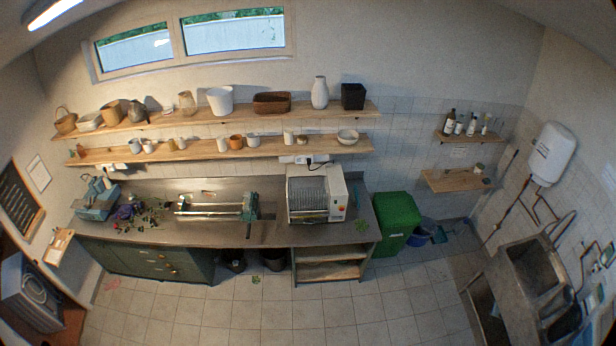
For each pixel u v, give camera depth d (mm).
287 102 1582
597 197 942
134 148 1774
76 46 1317
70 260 1750
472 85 1734
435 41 1522
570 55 1092
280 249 2590
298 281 2293
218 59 1656
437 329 1874
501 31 1417
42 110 1479
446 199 2609
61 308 1699
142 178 2203
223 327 1987
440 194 2544
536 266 1525
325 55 1596
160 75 1594
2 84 848
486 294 1892
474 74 1671
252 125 1913
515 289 1323
